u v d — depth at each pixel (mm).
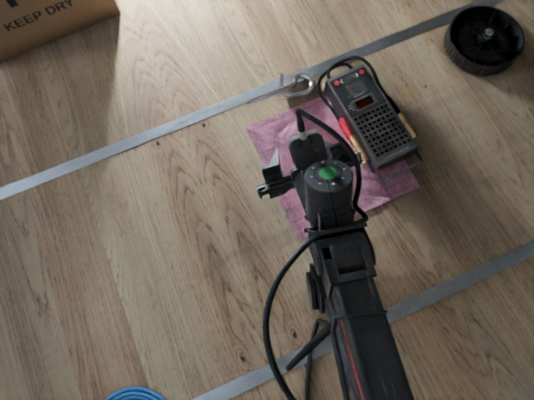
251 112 896
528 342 744
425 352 743
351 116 838
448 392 723
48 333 769
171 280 792
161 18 976
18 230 829
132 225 827
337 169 571
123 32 967
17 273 804
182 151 872
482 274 781
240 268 796
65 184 856
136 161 868
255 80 920
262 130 880
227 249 808
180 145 877
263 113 895
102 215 835
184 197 842
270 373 738
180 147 875
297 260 798
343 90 856
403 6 970
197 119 893
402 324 759
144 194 846
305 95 905
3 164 873
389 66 922
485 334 750
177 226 824
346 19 963
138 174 859
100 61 944
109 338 764
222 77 924
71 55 951
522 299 767
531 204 820
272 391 730
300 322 764
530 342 744
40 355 758
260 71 926
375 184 838
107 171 863
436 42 938
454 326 755
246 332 761
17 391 740
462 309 764
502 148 857
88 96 918
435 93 899
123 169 863
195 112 898
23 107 913
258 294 781
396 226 813
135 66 938
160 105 907
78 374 746
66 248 816
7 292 793
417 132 873
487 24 931
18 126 899
